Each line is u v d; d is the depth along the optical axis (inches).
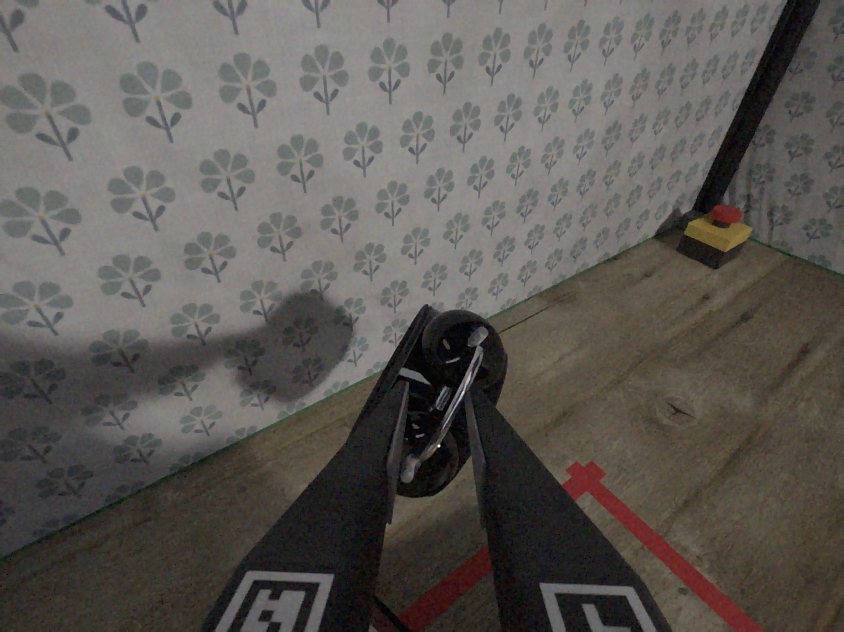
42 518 13.94
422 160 15.02
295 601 2.76
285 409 17.79
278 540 3.33
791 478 16.34
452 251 18.51
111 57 8.99
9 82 8.34
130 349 12.60
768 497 15.77
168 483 15.98
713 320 23.31
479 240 19.17
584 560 3.10
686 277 26.37
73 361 11.85
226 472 16.34
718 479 16.29
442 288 19.48
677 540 14.59
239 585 2.91
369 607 3.49
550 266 23.96
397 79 12.89
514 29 14.31
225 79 10.36
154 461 15.32
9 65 8.22
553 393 19.38
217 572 13.73
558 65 16.30
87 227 10.36
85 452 13.56
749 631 12.64
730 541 14.58
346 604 2.85
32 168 9.21
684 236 27.84
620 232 26.65
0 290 10.04
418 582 13.56
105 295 11.42
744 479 16.30
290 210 13.16
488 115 15.64
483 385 7.91
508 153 17.28
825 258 26.84
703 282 25.99
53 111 8.92
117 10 8.67
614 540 14.57
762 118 26.90
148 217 11.01
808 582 13.65
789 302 24.57
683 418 18.40
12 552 13.97
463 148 15.79
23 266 10.04
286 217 13.21
